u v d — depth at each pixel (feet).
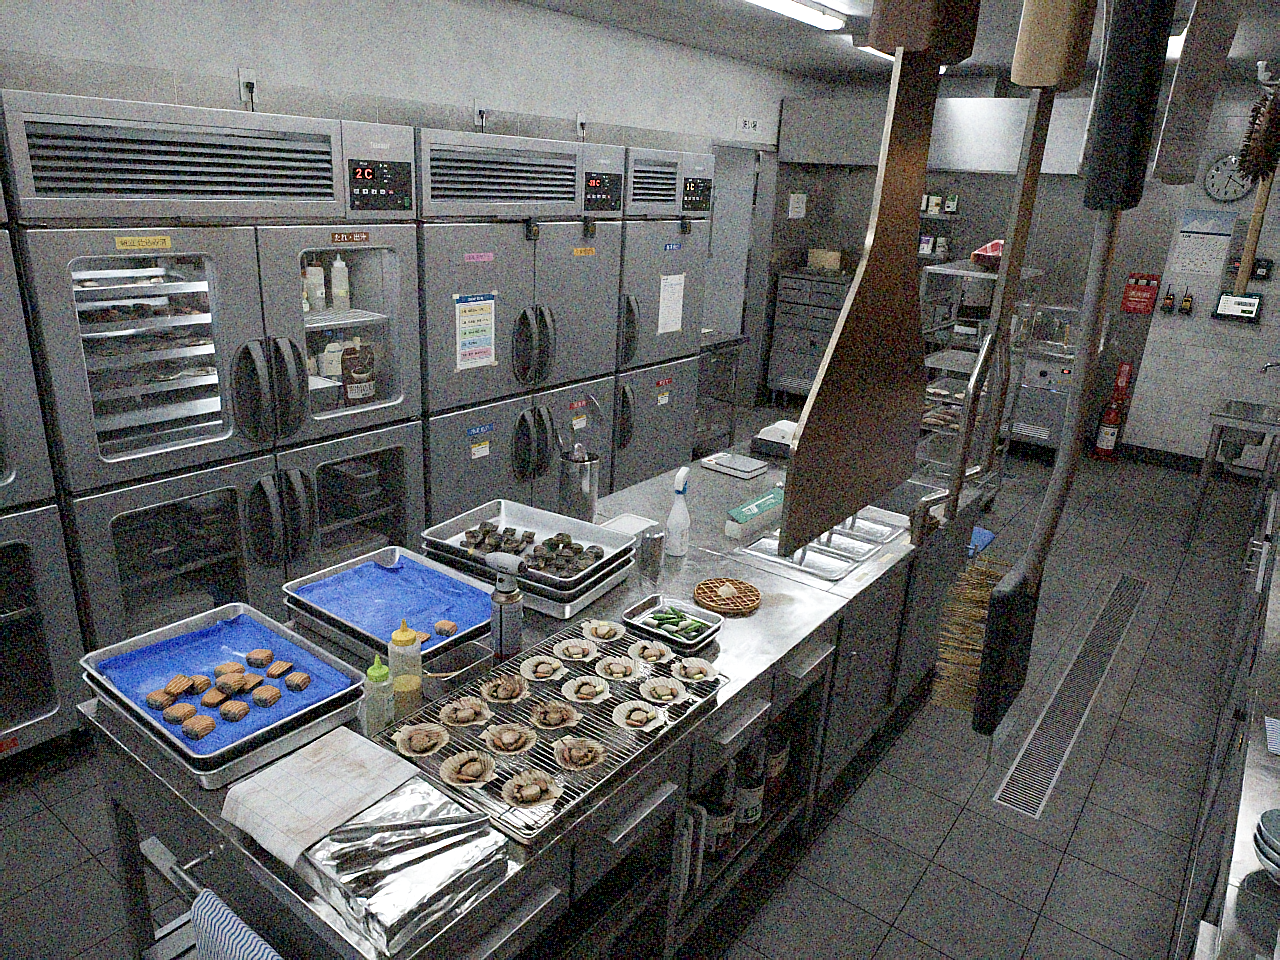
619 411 14.758
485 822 4.487
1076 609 13.613
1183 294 20.143
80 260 7.759
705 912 6.886
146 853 6.054
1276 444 14.843
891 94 0.683
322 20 11.883
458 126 14.116
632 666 6.095
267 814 4.483
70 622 8.445
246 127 8.662
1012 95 21.284
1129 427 21.460
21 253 7.560
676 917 6.766
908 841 8.577
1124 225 20.520
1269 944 4.390
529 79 15.078
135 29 10.124
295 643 6.009
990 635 1.482
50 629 8.313
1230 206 19.237
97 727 5.432
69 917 7.205
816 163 23.784
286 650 6.011
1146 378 20.992
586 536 7.935
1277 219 18.802
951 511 1.245
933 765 9.731
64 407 7.947
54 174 7.474
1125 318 20.959
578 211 12.805
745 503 9.045
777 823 7.826
